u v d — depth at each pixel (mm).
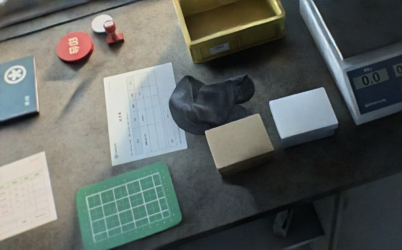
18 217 1040
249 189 1018
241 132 1029
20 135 1140
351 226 1239
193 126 1102
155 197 1028
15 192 1070
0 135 1146
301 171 1026
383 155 1024
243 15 1232
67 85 1196
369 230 1305
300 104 1047
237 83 1140
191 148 1078
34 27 1294
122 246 987
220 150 1014
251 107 1113
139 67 1200
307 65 1152
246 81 1146
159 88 1163
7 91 1188
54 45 1262
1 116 1154
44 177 1080
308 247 1752
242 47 1182
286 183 1016
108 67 1210
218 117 1103
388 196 1148
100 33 1252
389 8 1095
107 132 1120
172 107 1129
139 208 1020
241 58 1182
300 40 1190
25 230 1025
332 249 1410
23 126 1151
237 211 998
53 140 1124
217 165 998
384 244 1447
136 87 1172
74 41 1240
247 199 1008
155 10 1285
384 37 1059
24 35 1290
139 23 1269
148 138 1101
